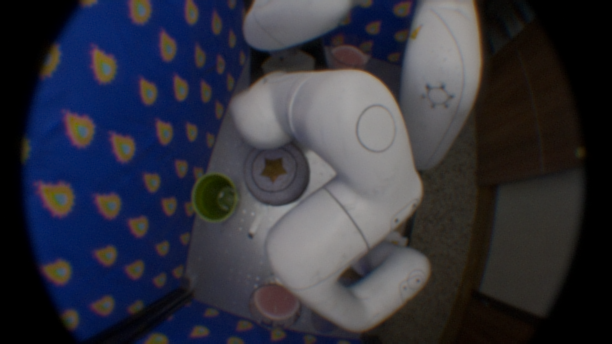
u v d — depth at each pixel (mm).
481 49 1448
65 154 154
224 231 568
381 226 174
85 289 184
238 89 634
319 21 197
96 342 167
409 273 277
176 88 358
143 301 341
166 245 434
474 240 1233
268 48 279
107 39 165
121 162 264
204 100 478
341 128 138
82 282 181
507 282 867
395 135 144
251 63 475
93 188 211
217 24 408
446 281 1192
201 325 417
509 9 891
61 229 152
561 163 549
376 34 541
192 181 519
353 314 235
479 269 1173
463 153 1332
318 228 171
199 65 407
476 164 1320
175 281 487
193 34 343
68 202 166
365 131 136
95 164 210
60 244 148
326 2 175
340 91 133
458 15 132
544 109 664
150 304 362
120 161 261
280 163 511
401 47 559
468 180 1301
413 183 174
